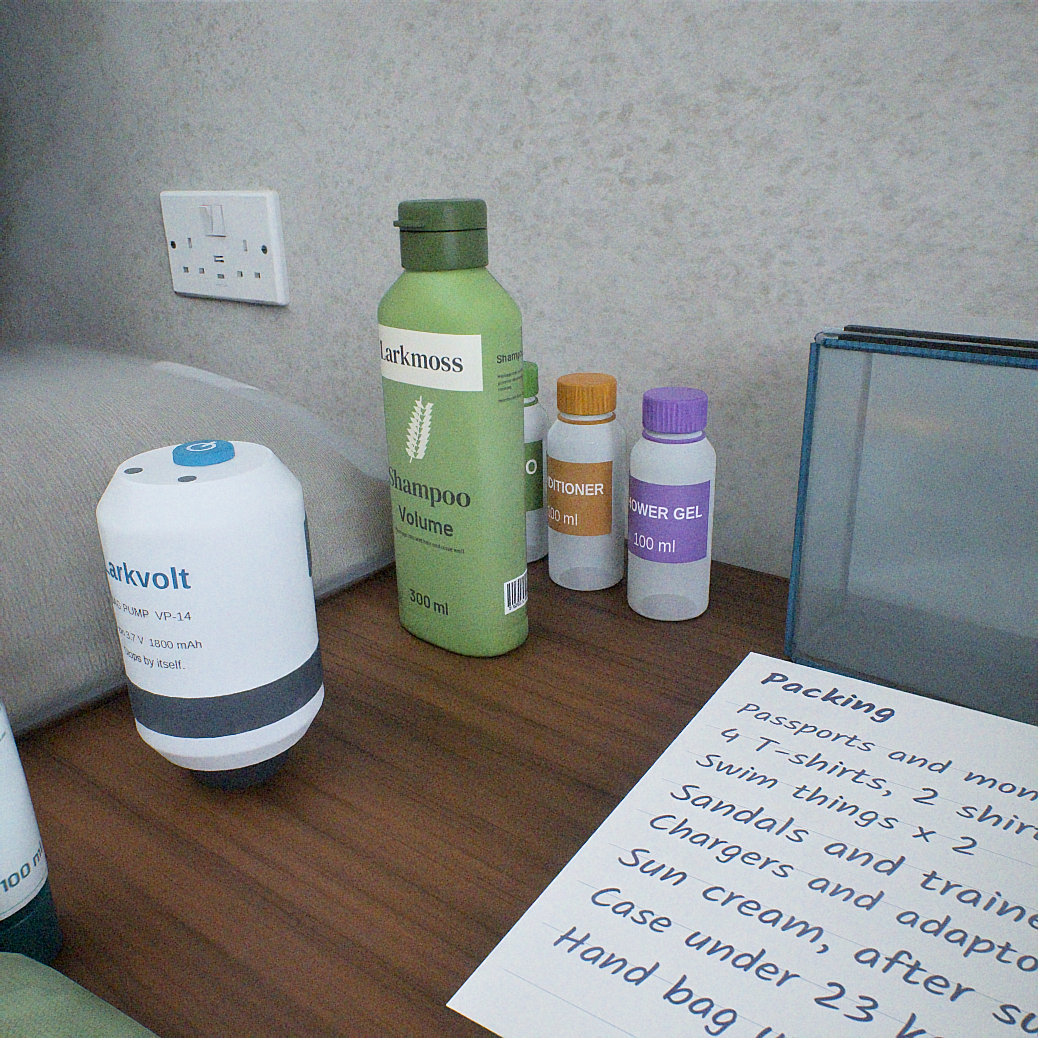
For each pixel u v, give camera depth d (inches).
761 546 21.86
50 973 8.38
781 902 10.40
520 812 13.43
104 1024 7.61
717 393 21.40
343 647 18.15
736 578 20.71
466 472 16.27
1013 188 16.73
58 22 32.46
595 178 21.69
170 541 11.98
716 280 20.62
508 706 16.05
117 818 13.52
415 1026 10.15
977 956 9.65
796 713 13.90
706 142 19.86
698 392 17.96
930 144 17.32
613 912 10.31
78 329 37.64
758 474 21.37
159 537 11.97
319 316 28.78
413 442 16.74
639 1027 8.95
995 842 11.22
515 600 17.43
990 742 13.12
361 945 11.22
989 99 16.56
